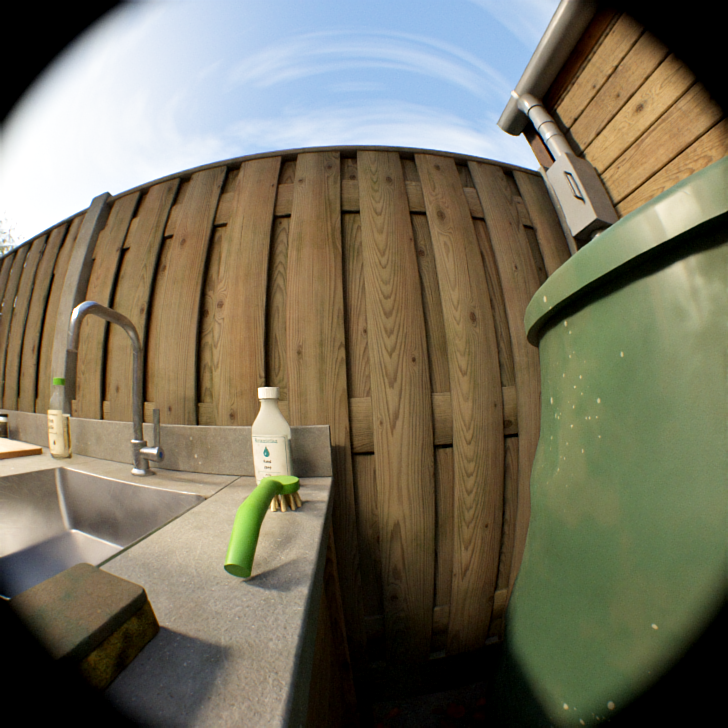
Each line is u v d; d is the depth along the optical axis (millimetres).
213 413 598
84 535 316
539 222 738
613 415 115
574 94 528
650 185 414
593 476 123
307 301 648
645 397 92
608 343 121
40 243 616
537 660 107
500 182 751
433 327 692
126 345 599
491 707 142
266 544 233
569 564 121
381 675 506
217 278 675
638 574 64
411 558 576
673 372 76
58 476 320
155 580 133
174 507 358
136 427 435
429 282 709
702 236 53
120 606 69
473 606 558
